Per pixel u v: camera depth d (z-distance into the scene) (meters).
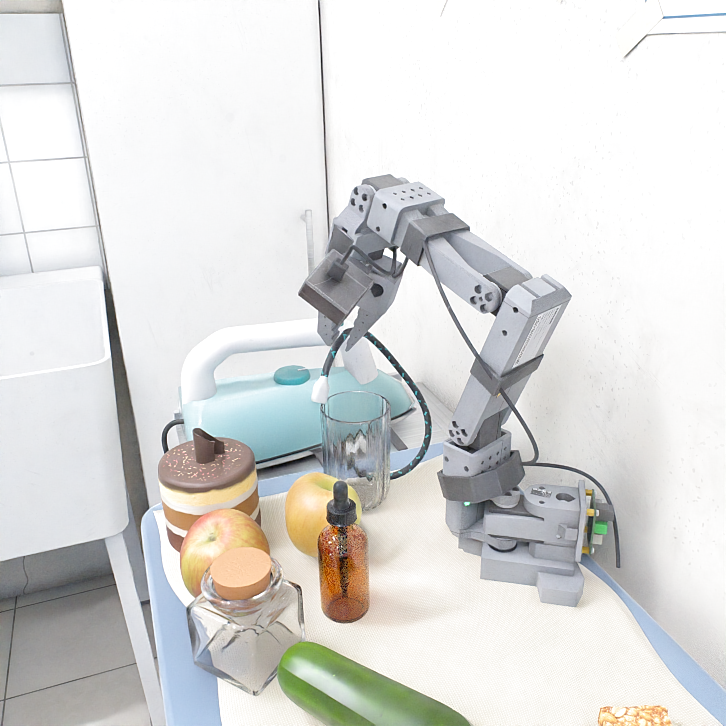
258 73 1.141
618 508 0.611
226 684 0.502
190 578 0.551
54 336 1.550
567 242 0.620
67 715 1.544
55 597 1.878
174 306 1.234
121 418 1.805
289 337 0.777
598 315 0.596
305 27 1.139
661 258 0.517
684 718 0.468
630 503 0.595
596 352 0.606
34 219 1.559
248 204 1.212
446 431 0.855
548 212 0.640
